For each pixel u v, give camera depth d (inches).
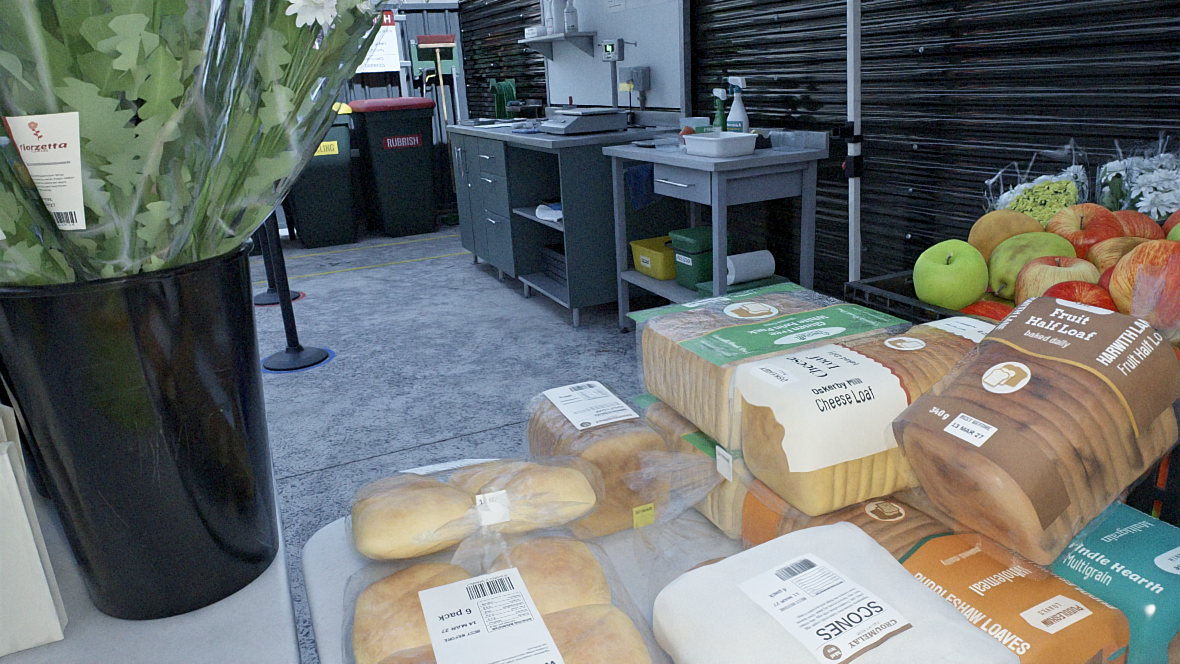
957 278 29.78
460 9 274.46
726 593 19.43
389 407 120.90
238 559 29.23
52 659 26.63
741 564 20.51
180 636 27.35
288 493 97.06
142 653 26.64
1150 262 24.60
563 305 152.75
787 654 17.37
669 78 153.16
